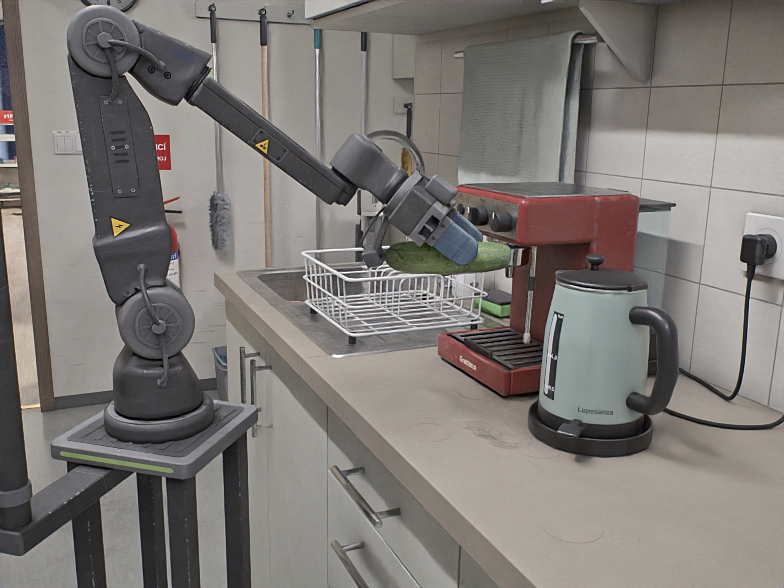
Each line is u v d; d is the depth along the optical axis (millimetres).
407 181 954
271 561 1707
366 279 1306
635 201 1114
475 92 1634
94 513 943
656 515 788
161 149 3286
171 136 3294
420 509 941
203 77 876
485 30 1712
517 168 1502
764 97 1056
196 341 3538
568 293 922
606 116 1356
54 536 2362
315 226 3652
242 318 1786
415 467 885
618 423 925
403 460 912
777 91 1037
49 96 3069
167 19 3185
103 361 3386
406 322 1430
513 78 1492
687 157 1192
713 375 1178
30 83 3031
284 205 3567
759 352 1097
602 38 1276
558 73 1363
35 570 2188
